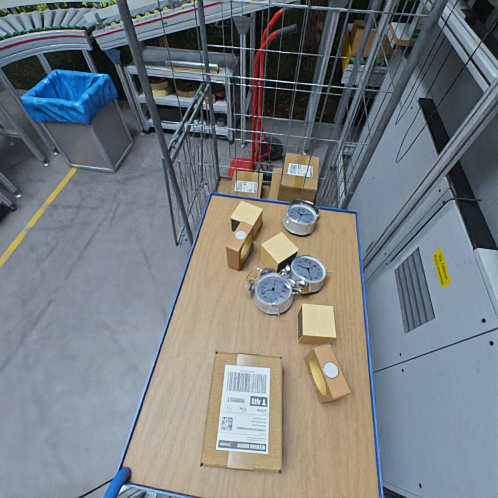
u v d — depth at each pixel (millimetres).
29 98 1861
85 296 1717
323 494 543
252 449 499
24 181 2286
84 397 1403
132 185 2286
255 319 742
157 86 2371
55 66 2837
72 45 2067
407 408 982
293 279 770
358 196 1923
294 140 2690
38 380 1443
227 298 775
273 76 2576
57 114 1936
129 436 580
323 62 1908
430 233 995
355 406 630
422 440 876
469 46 726
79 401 1393
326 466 568
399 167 1331
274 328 729
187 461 567
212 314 747
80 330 1596
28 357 1506
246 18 1766
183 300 769
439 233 942
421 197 904
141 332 1597
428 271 974
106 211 2118
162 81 2377
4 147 2533
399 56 1535
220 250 867
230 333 719
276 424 522
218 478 553
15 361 1493
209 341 706
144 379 1457
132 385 1439
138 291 1743
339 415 619
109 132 2227
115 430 1327
